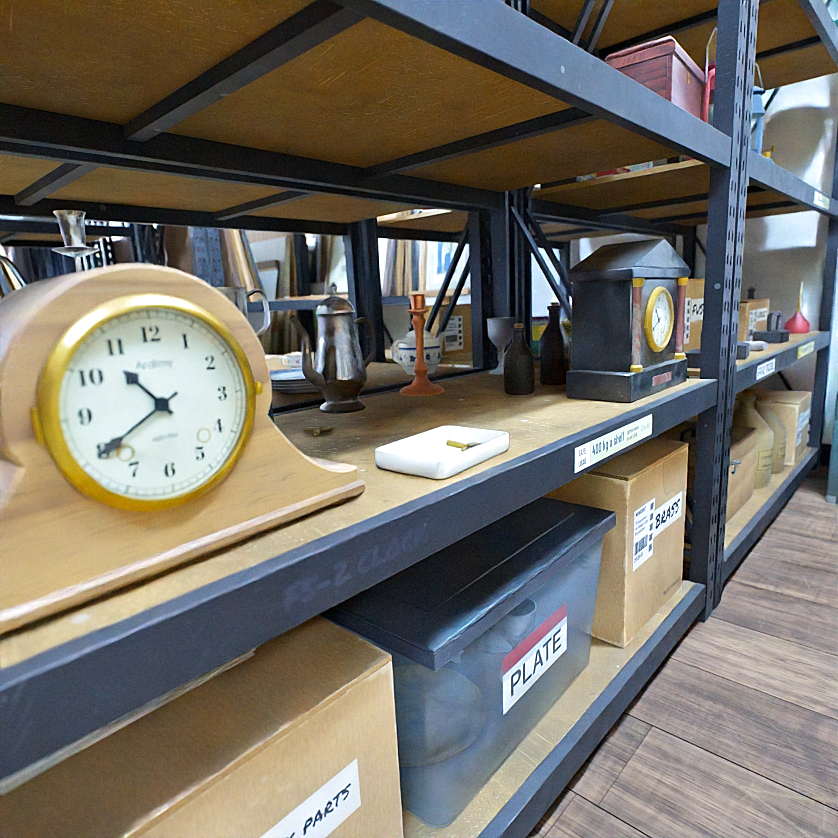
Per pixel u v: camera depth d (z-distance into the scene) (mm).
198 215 1609
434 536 592
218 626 418
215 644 418
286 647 656
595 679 1057
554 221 1918
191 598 411
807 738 1023
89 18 548
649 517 1169
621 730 1064
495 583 808
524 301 1671
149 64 655
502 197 1556
